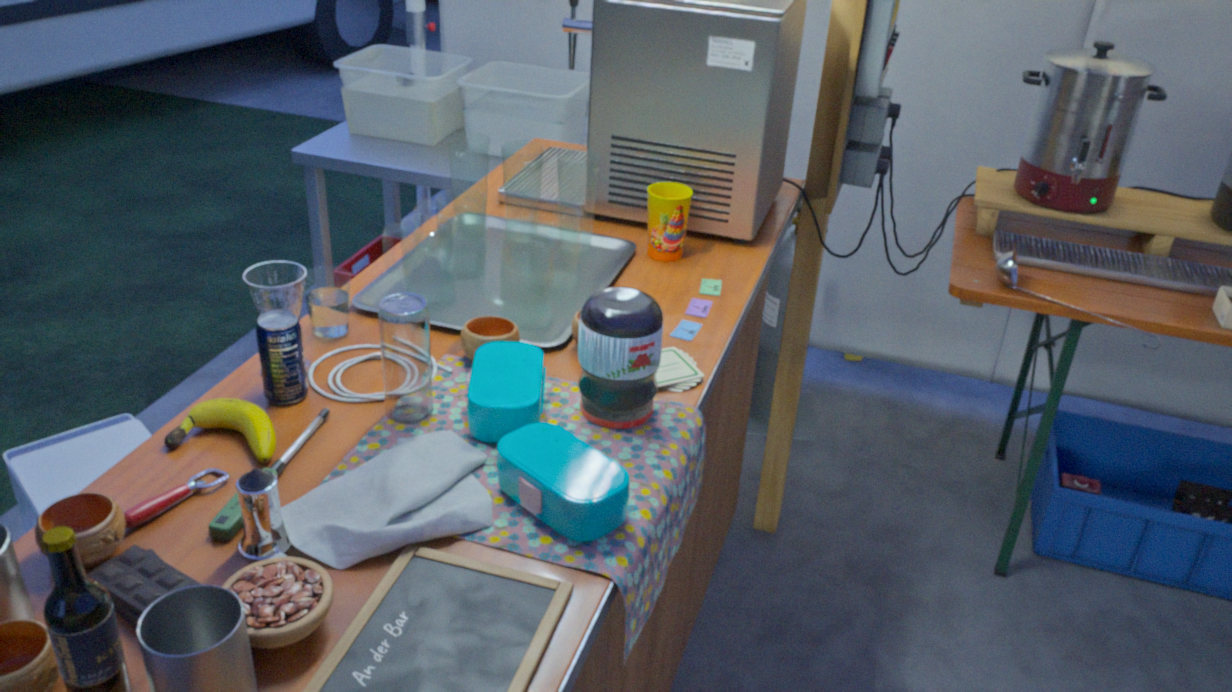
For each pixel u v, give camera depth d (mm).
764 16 1766
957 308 3187
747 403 2538
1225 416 3077
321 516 1231
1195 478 2867
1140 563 2615
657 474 1334
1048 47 2771
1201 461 2839
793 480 2930
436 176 2708
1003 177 2663
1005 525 2801
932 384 3427
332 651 1040
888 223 3130
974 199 2768
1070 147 2384
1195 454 2835
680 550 1959
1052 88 2377
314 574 1077
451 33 3290
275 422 1397
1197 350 3014
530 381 1397
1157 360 3064
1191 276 2351
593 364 1373
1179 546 2560
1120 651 2416
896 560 2655
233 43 6772
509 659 1046
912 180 3048
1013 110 2871
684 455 1394
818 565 2624
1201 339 2177
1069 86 2339
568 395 1489
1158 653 2416
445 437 1378
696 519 2088
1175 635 2470
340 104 5755
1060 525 2637
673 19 1814
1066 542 2654
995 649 2402
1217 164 2774
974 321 3189
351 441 1367
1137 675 2353
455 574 1149
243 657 945
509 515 1249
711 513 2291
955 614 2495
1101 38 2722
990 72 2845
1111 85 2298
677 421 1439
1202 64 2677
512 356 1452
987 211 2522
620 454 1368
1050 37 2759
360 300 1684
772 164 2008
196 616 985
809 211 2286
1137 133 2800
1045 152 2428
